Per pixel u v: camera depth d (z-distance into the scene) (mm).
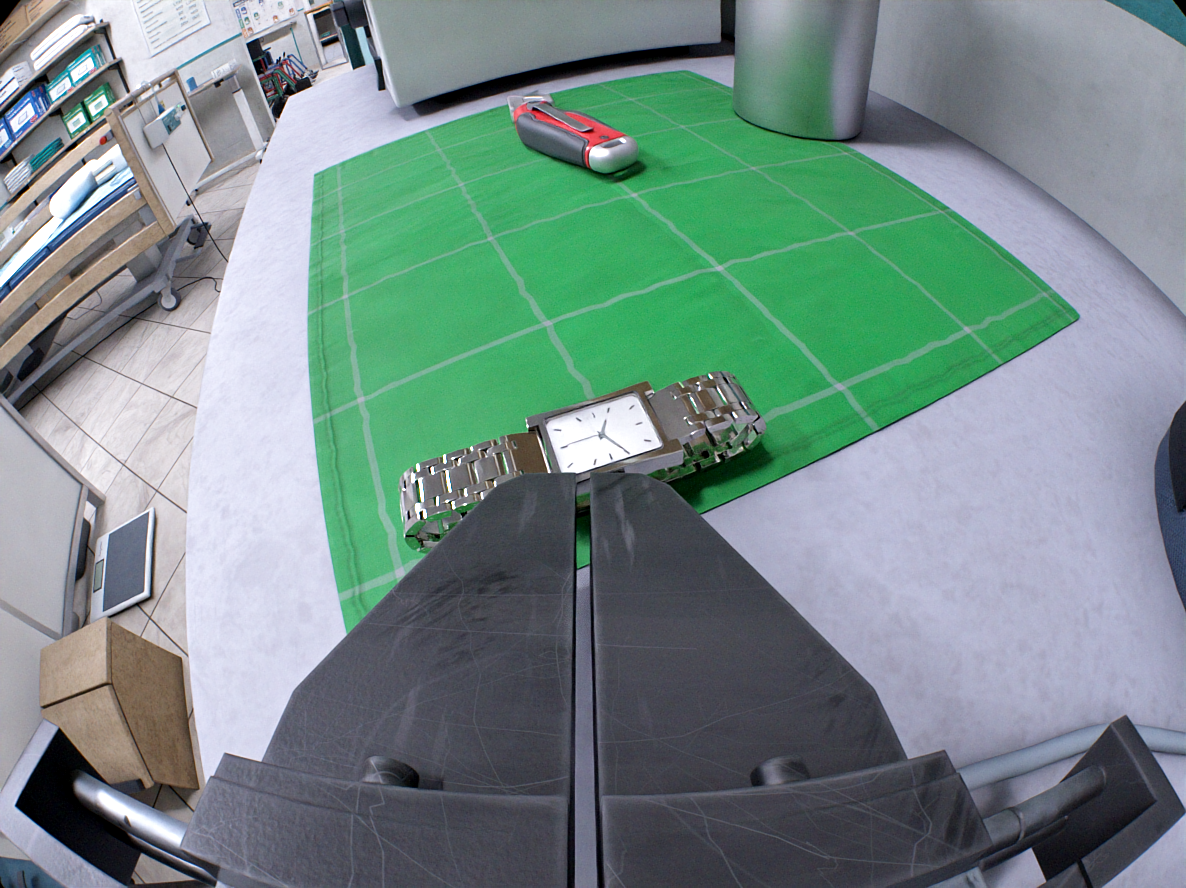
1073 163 212
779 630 66
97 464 1398
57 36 1253
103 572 1095
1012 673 101
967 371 157
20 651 686
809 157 255
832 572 125
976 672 103
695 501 140
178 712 860
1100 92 161
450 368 178
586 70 391
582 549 135
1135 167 166
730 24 455
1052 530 121
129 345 1828
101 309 2178
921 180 242
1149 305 176
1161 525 111
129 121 1192
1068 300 179
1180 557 97
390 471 155
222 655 124
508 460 126
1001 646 106
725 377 135
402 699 54
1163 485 113
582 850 94
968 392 153
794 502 138
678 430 127
